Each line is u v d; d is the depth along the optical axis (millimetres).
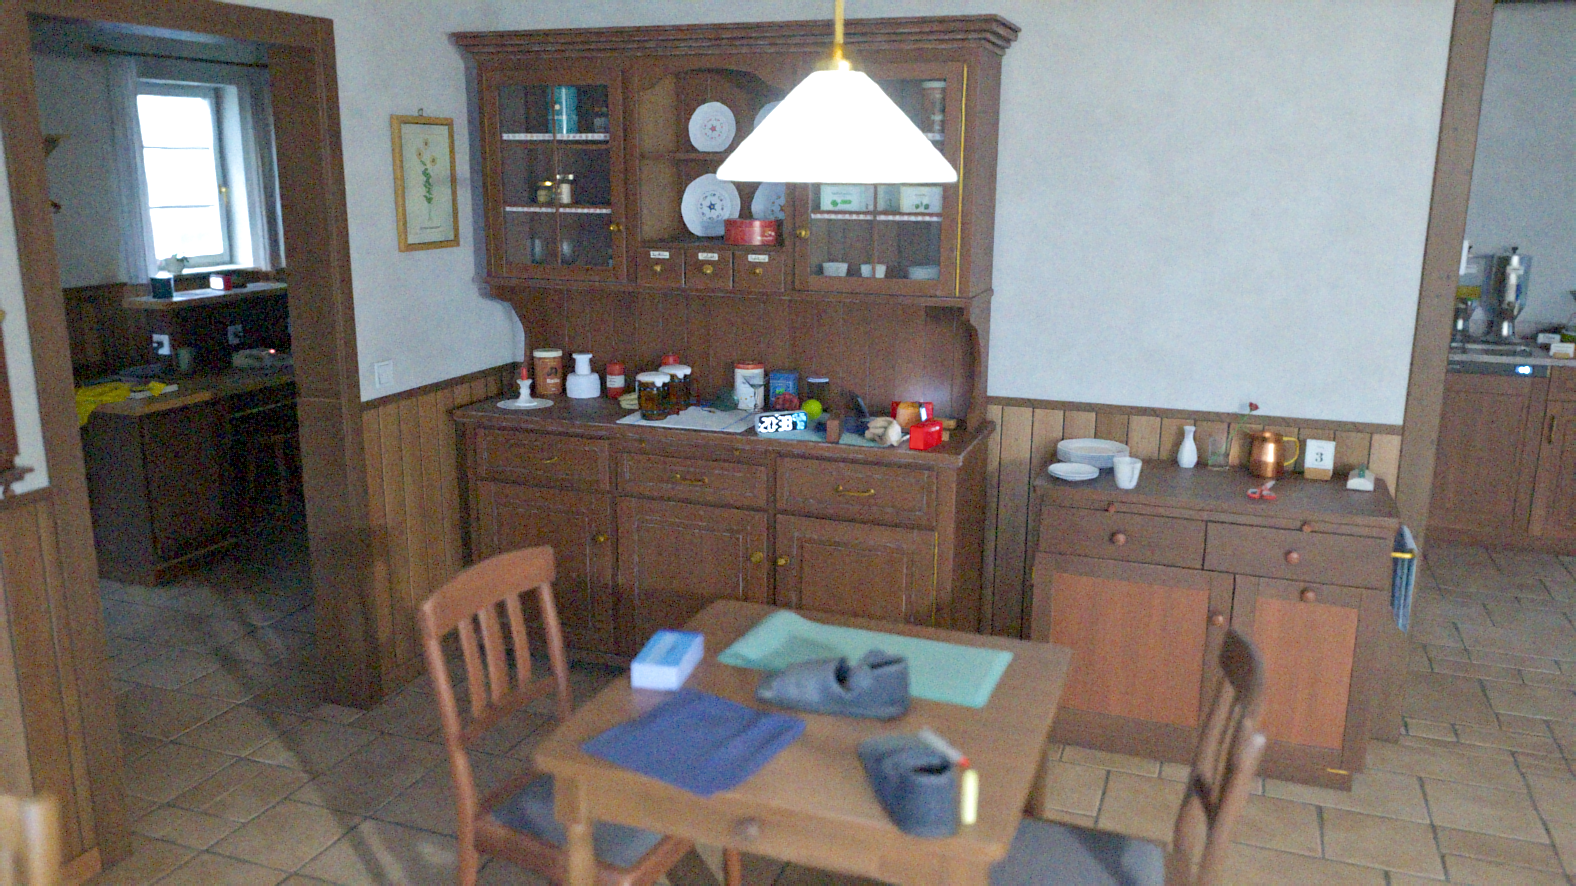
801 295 3695
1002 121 3726
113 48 7060
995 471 3959
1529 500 5422
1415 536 3554
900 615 3630
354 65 3587
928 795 1756
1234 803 1874
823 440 3619
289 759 3549
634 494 3886
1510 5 5598
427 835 3156
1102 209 3678
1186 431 3649
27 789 2775
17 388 2676
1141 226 3650
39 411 2725
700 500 3807
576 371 4262
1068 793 3389
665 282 3838
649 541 3879
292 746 3627
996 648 2478
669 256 3814
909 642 2488
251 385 5277
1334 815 3284
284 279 6185
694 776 1940
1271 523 3262
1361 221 3442
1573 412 5291
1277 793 3397
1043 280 3783
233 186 8111
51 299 2717
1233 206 3549
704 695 2195
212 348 5801
